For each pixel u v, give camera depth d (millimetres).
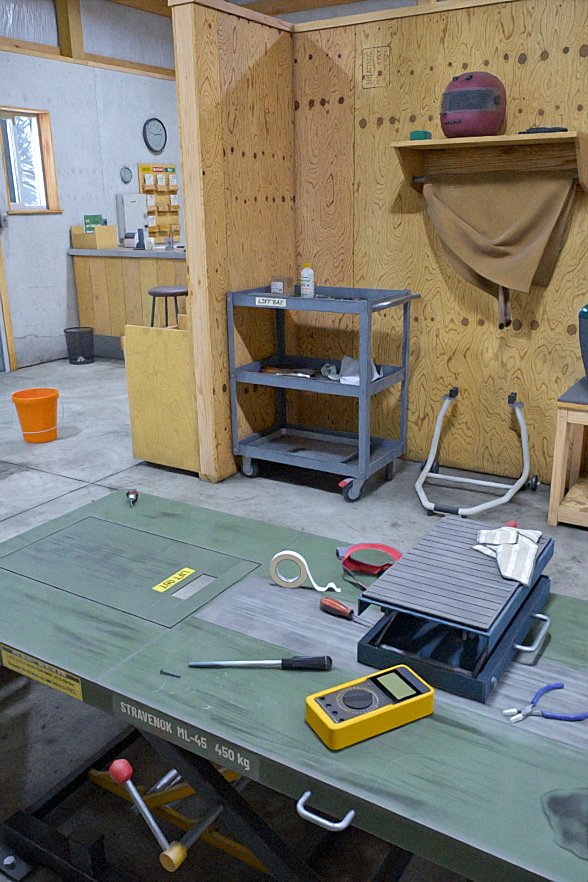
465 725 1166
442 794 1032
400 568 1373
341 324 3983
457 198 3342
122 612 1503
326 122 3726
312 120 3763
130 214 7049
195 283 3458
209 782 1332
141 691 1260
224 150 3385
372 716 1132
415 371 3830
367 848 1621
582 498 3205
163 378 3725
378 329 3877
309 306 3298
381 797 1029
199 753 1187
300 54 3704
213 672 1307
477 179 3274
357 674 1295
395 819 1007
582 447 3410
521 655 1340
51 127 6284
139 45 7207
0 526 3270
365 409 3280
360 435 3328
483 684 1205
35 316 6430
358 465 3549
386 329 3853
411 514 3323
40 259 6387
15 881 1551
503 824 981
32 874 1572
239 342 3697
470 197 3311
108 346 6711
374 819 1027
